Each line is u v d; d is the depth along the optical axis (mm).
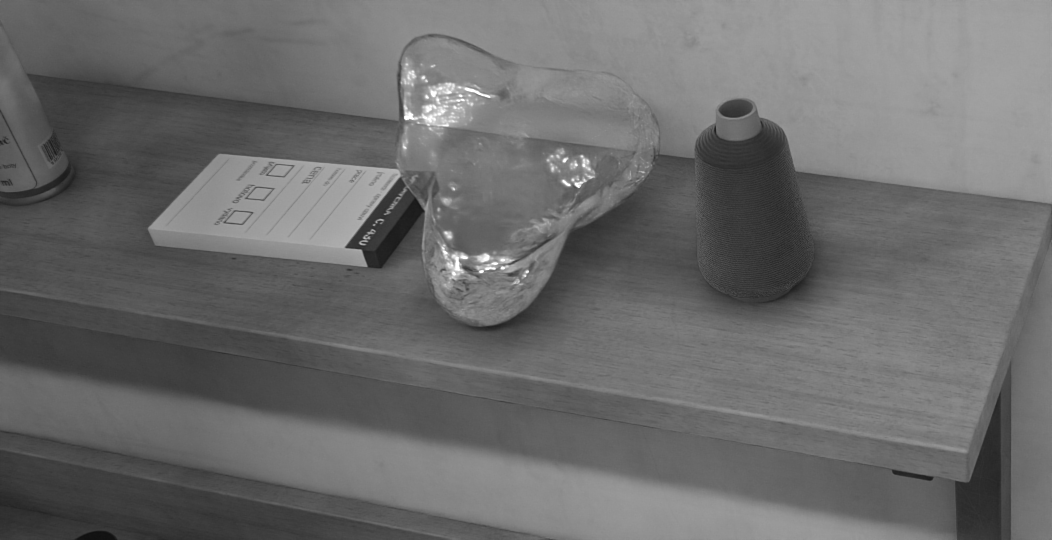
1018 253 811
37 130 875
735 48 843
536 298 802
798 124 865
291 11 916
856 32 814
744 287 771
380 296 809
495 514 1197
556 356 766
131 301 816
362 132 933
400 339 782
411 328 788
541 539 1186
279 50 939
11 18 987
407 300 806
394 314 797
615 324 783
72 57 994
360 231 834
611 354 765
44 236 865
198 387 1197
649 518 1144
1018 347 929
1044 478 997
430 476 1188
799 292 795
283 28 927
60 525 1334
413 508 1223
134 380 1215
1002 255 811
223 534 1283
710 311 787
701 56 853
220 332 801
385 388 1131
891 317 776
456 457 1162
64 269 841
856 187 864
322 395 1158
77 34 979
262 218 848
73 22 973
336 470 1219
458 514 1211
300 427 1194
